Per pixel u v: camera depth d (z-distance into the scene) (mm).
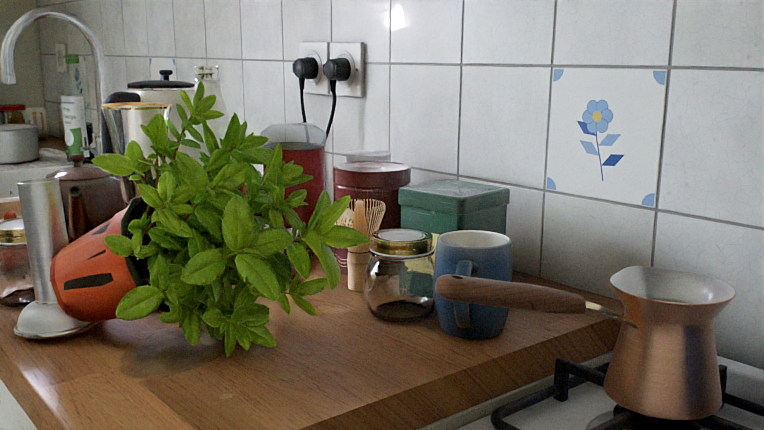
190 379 653
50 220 737
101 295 695
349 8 1187
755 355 755
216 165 704
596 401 728
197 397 619
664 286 663
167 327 776
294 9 1306
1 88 2441
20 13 2438
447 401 669
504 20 947
